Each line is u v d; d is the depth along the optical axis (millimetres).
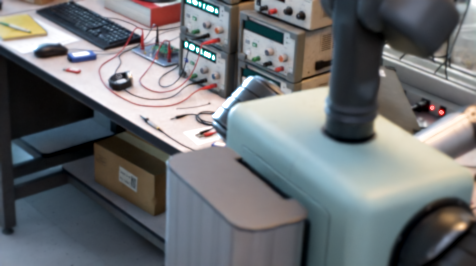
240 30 2621
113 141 3509
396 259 1090
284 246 1064
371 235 1053
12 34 3126
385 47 2957
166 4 3300
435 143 1691
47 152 3761
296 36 2457
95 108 2715
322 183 1091
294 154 1140
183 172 1145
